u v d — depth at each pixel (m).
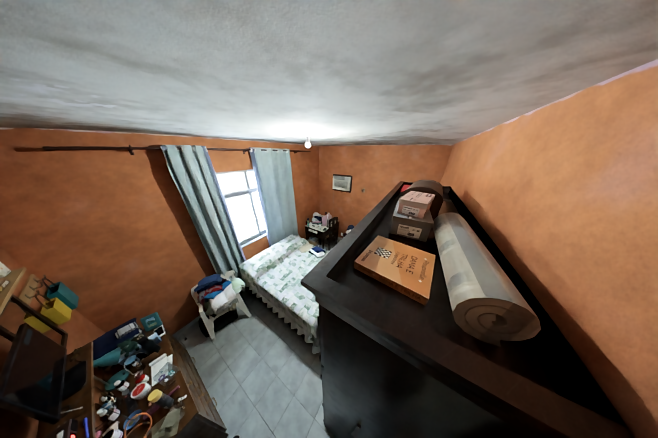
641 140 0.257
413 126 1.070
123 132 1.355
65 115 0.717
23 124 0.855
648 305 0.203
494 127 0.974
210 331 2.071
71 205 1.212
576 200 0.351
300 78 0.411
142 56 0.301
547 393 0.217
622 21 0.191
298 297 2.117
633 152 0.265
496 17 0.208
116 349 1.110
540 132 0.536
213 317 2.058
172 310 2.058
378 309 0.348
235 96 0.542
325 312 0.488
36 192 1.061
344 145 3.559
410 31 0.243
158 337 1.399
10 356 0.609
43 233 1.125
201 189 1.908
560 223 0.377
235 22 0.228
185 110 0.711
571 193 0.368
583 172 0.351
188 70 0.363
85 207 1.277
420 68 0.351
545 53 0.274
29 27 0.204
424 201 0.762
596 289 0.269
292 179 3.250
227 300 2.101
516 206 0.564
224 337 2.181
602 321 0.248
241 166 2.403
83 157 1.208
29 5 0.171
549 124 0.501
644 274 0.215
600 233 0.287
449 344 0.282
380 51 0.296
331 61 0.332
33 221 1.076
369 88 0.469
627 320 0.219
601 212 0.295
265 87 0.469
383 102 0.594
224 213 2.239
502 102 0.542
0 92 0.407
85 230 1.304
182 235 1.962
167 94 0.510
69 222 1.222
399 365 0.377
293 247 3.128
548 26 0.215
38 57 0.275
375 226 0.942
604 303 0.253
